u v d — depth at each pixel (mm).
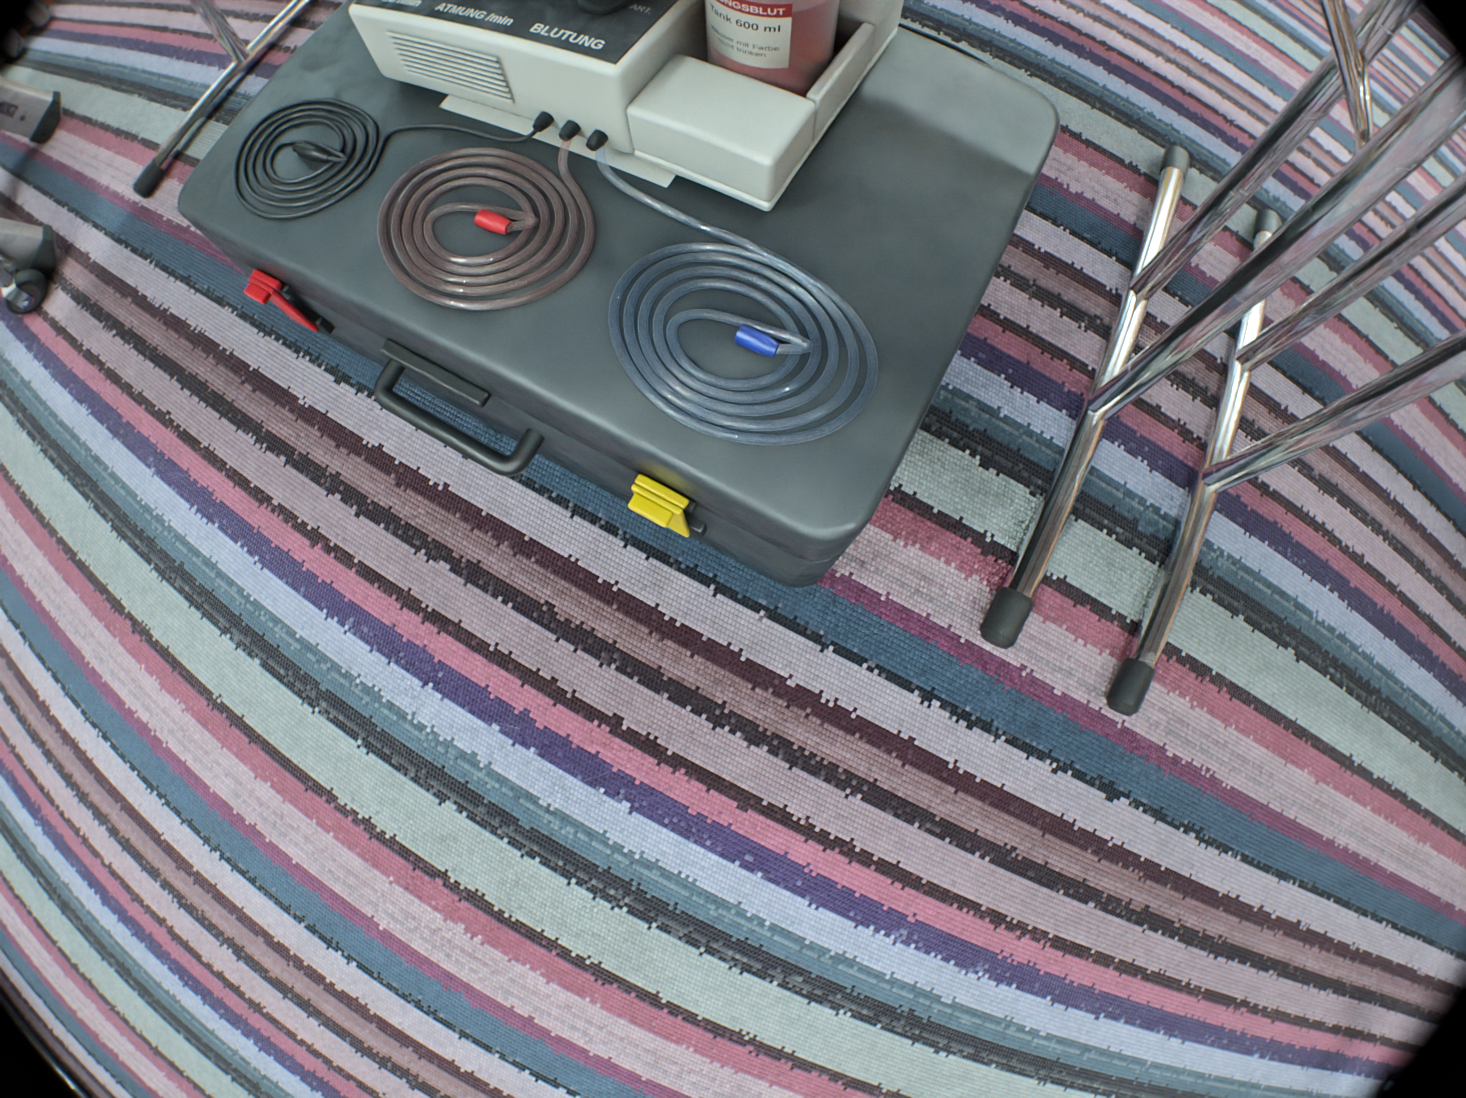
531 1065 587
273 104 511
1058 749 639
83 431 714
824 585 670
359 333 585
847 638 662
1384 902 583
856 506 438
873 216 473
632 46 394
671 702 654
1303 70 807
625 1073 586
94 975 584
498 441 699
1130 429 694
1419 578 657
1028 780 635
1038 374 705
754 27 388
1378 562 663
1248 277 394
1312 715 634
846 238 470
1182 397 700
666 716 651
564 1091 581
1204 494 648
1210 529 674
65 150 817
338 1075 577
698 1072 586
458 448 580
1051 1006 590
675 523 541
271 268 512
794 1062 587
